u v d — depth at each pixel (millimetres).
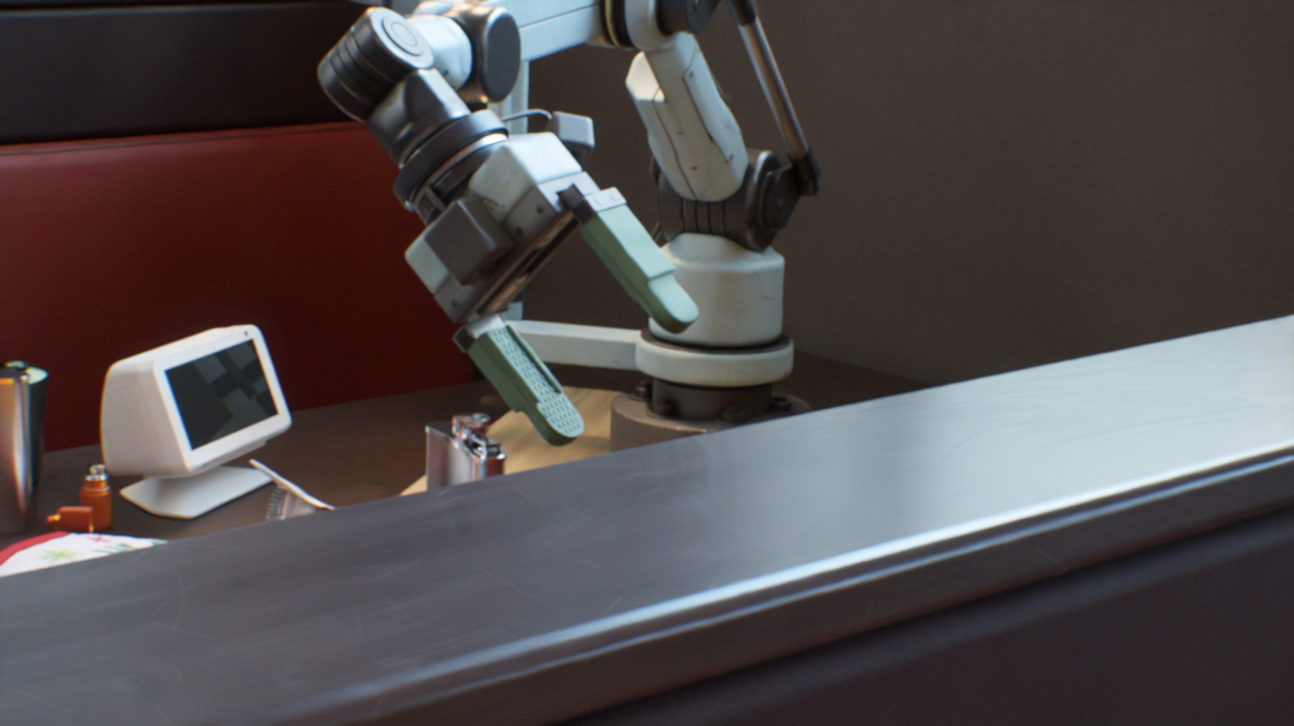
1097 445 703
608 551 585
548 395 1274
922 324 2215
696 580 565
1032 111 2088
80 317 2345
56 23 2307
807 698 584
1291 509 732
